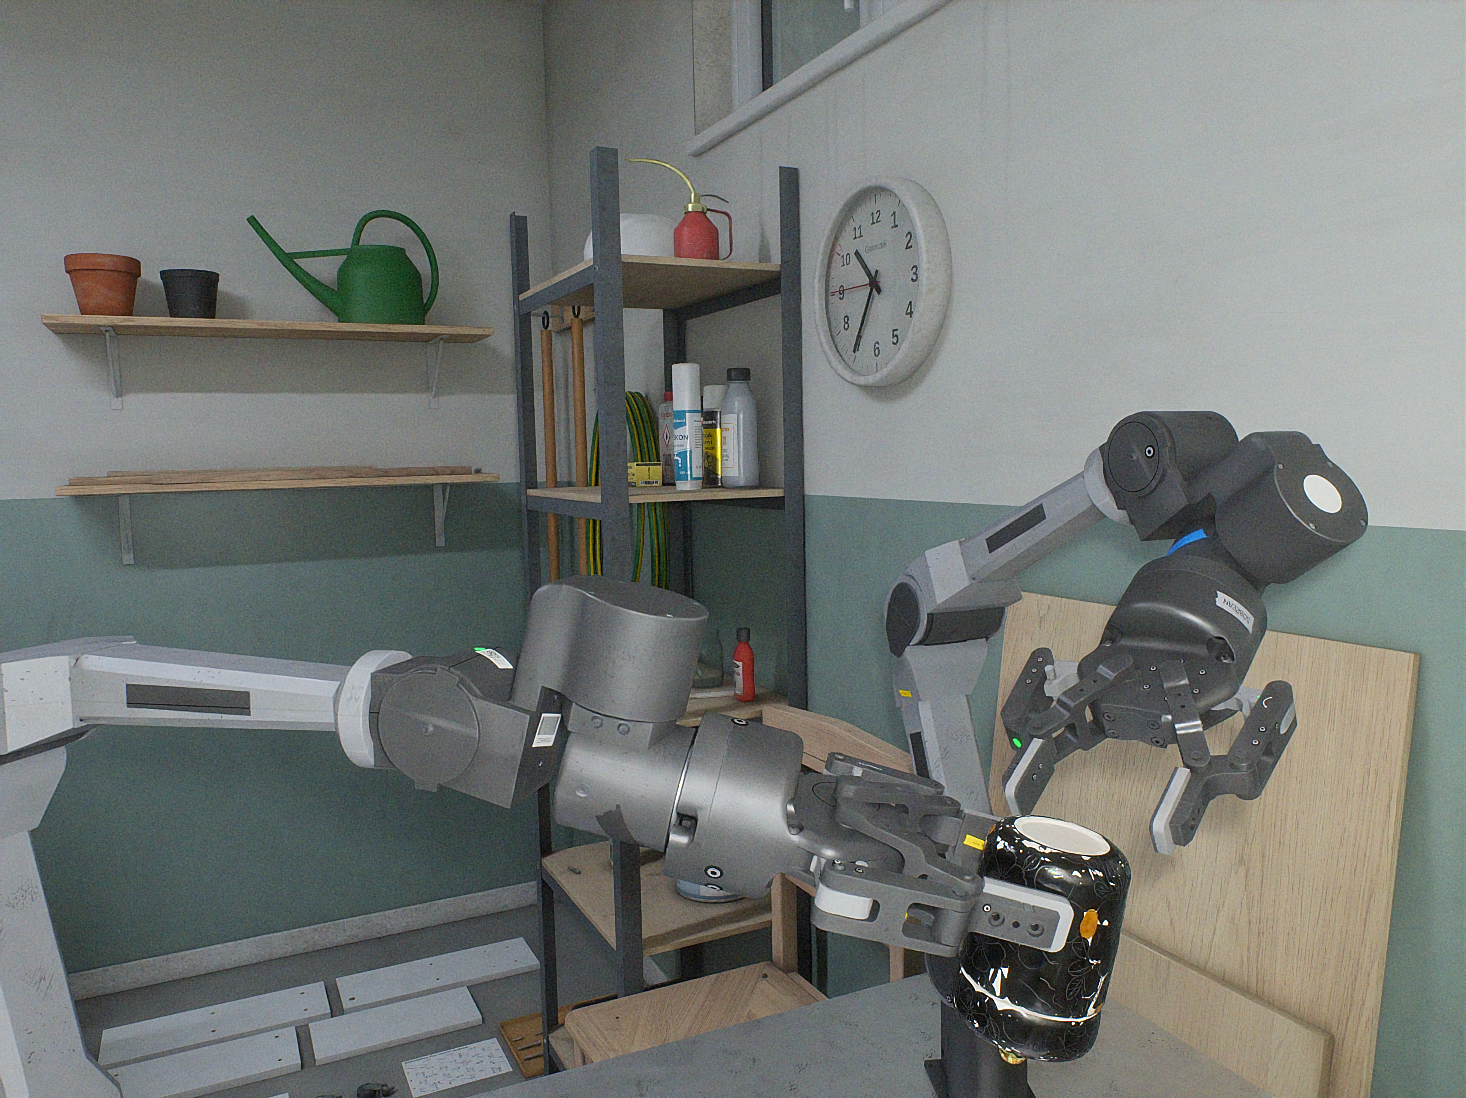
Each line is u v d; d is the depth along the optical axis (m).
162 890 2.758
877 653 1.698
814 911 0.420
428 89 2.897
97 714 0.536
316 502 2.851
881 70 1.592
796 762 0.462
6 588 2.561
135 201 2.617
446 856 3.077
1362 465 0.971
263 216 2.744
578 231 2.854
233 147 2.702
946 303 1.484
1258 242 1.052
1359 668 0.971
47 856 2.640
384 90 2.848
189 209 2.669
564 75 2.878
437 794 3.052
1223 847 1.085
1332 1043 0.969
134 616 2.684
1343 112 0.967
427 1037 2.478
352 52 2.807
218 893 2.818
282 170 2.755
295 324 2.594
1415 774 0.946
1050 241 1.304
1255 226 1.053
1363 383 0.966
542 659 0.471
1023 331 1.355
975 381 1.444
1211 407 1.112
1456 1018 0.927
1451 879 0.923
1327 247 0.988
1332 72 0.974
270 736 2.845
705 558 2.259
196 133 2.664
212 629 2.764
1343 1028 0.964
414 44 2.873
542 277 3.073
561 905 3.186
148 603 2.695
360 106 2.825
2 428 2.533
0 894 0.584
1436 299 0.905
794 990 1.770
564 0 2.841
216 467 2.740
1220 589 0.573
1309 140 0.998
